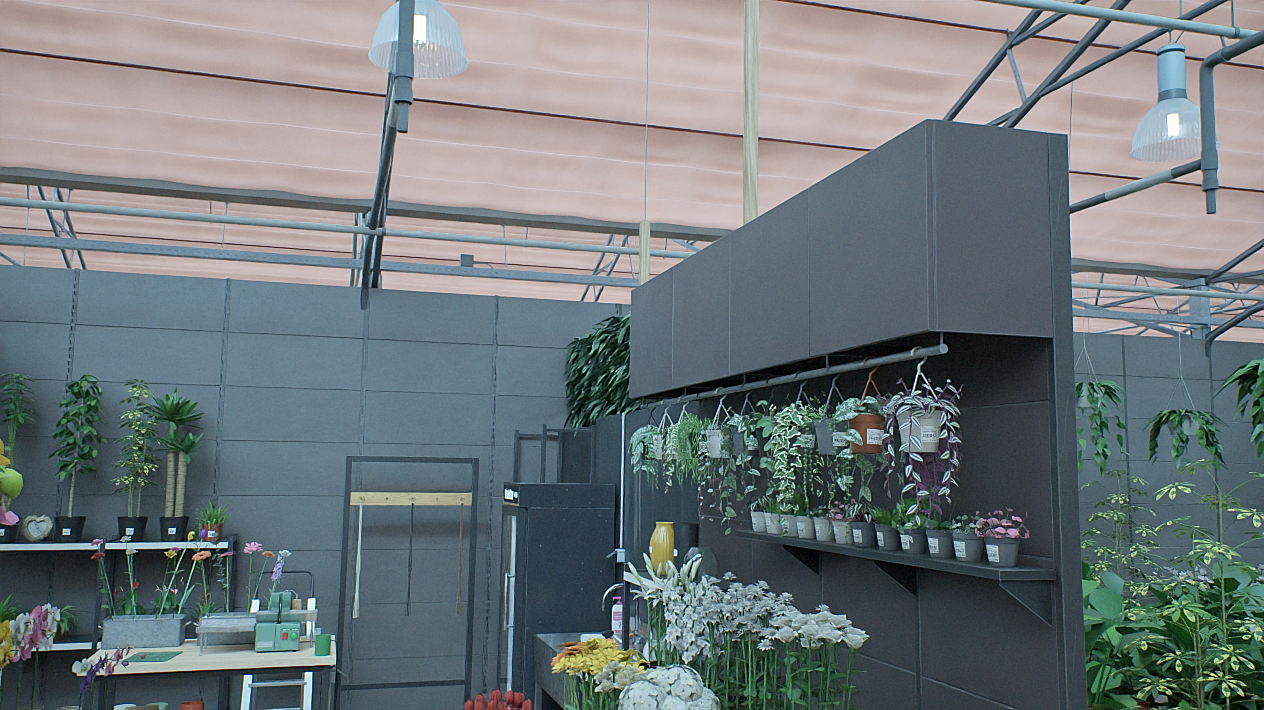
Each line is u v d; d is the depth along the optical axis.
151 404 7.659
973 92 7.536
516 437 8.318
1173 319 10.277
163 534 7.302
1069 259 2.749
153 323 7.719
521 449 8.382
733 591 3.352
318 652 5.538
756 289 3.678
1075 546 2.663
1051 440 2.702
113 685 5.836
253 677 7.661
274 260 7.969
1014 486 2.839
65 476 7.457
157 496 7.607
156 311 7.734
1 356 7.426
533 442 8.415
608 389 7.240
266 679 7.684
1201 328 10.498
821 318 3.181
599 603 6.596
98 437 7.367
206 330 7.815
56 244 7.565
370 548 7.980
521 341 8.473
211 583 7.645
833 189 3.146
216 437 7.757
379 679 7.901
